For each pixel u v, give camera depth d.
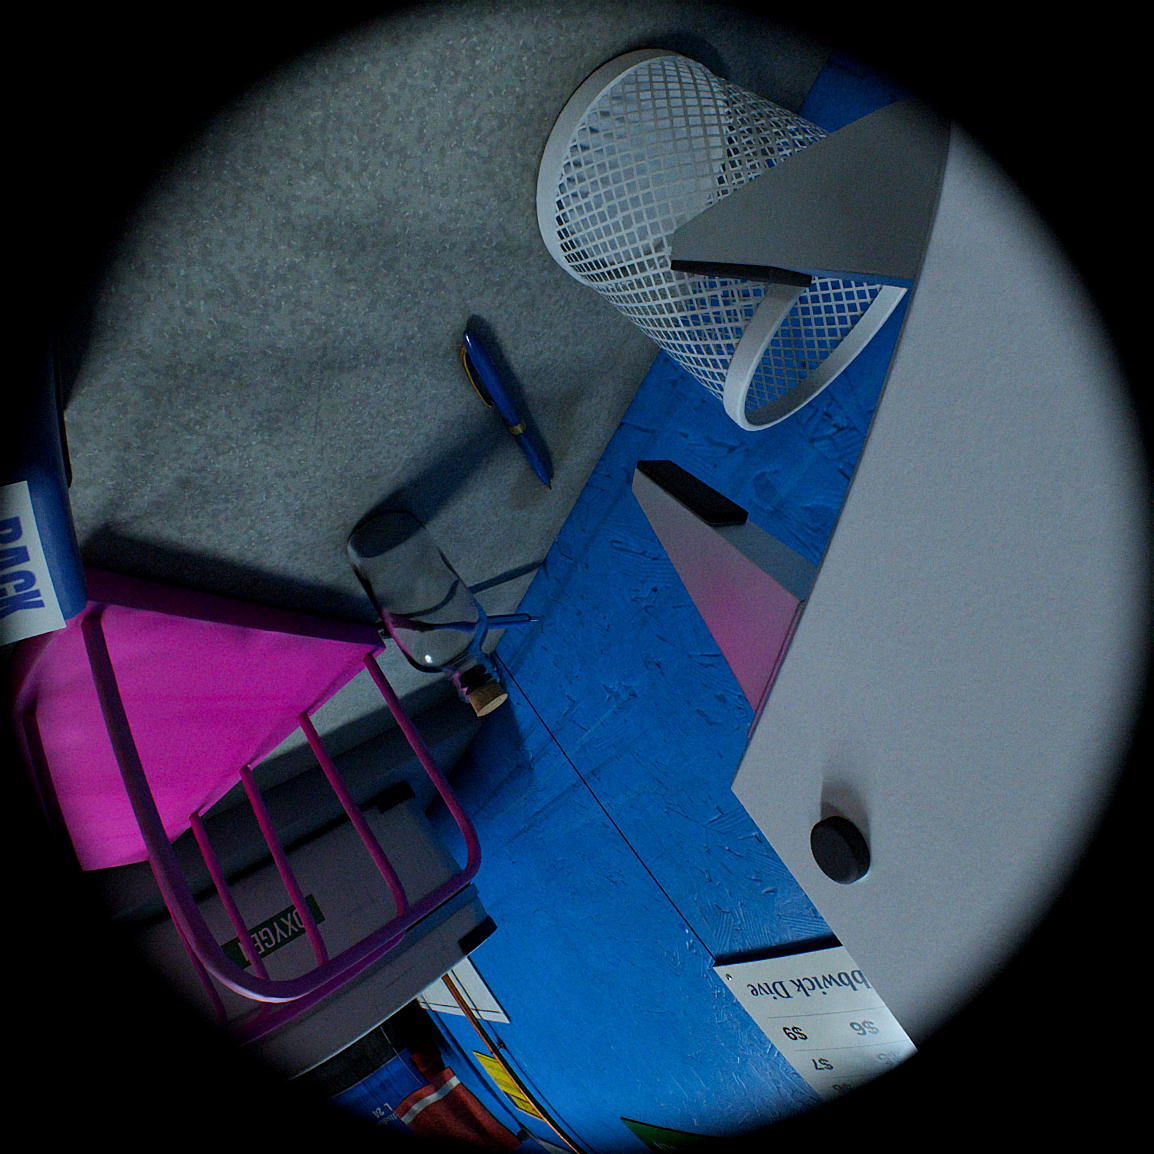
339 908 0.418
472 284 0.172
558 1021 0.686
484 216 0.154
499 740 0.543
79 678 0.161
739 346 0.126
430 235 0.148
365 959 0.206
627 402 0.297
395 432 0.203
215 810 0.365
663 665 0.344
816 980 0.312
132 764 0.129
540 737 0.482
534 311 0.199
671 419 0.287
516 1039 0.877
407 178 0.130
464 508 0.275
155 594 0.170
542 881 0.571
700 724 0.335
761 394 0.247
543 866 0.558
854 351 0.171
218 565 0.193
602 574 0.362
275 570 0.218
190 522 0.170
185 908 0.113
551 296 0.199
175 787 0.262
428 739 0.497
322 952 0.253
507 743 0.533
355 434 0.190
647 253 0.208
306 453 0.182
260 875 0.409
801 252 0.071
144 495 0.150
